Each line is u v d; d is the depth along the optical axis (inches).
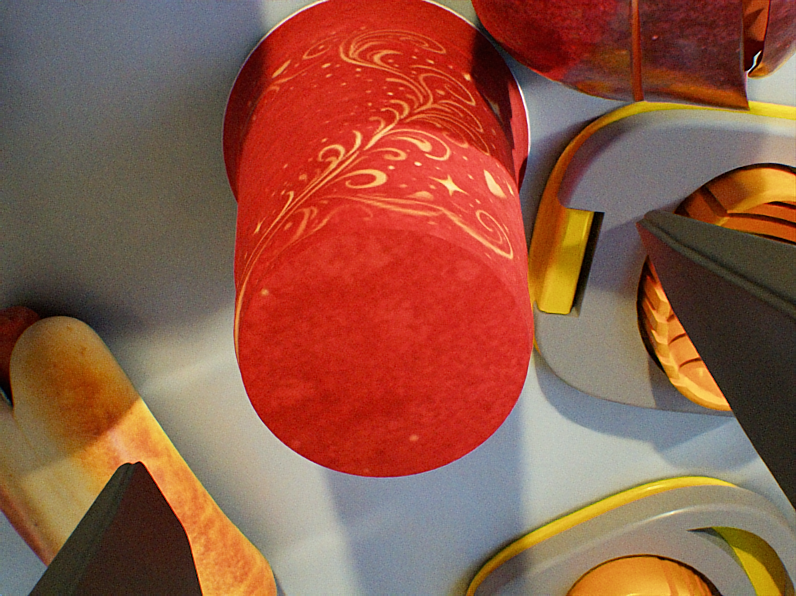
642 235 4.45
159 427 11.13
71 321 10.59
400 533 12.78
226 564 11.42
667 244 4.02
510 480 12.47
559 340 10.88
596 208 10.18
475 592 13.03
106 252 10.80
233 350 11.43
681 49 7.24
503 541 12.92
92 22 9.68
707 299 3.82
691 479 12.43
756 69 7.51
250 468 12.21
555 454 12.31
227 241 10.81
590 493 12.62
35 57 9.81
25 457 10.26
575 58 7.58
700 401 10.64
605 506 12.52
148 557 4.26
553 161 10.55
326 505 12.52
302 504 12.50
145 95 10.03
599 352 10.97
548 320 10.76
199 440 11.99
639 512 12.26
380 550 12.90
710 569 12.50
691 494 12.26
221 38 9.81
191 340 11.35
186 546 4.70
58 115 10.09
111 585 3.88
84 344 10.48
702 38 7.13
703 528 12.50
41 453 10.24
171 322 11.23
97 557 3.87
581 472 12.46
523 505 12.66
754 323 3.41
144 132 10.21
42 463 10.28
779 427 3.72
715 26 7.05
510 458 12.31
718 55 7.27
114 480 4.45
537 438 12.19
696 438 12.29
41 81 9.92
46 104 10.03
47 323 10.44
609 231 10.30
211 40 9.81
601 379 11.14
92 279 10.94
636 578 12.10
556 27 7.36
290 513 12.56
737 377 3.95
